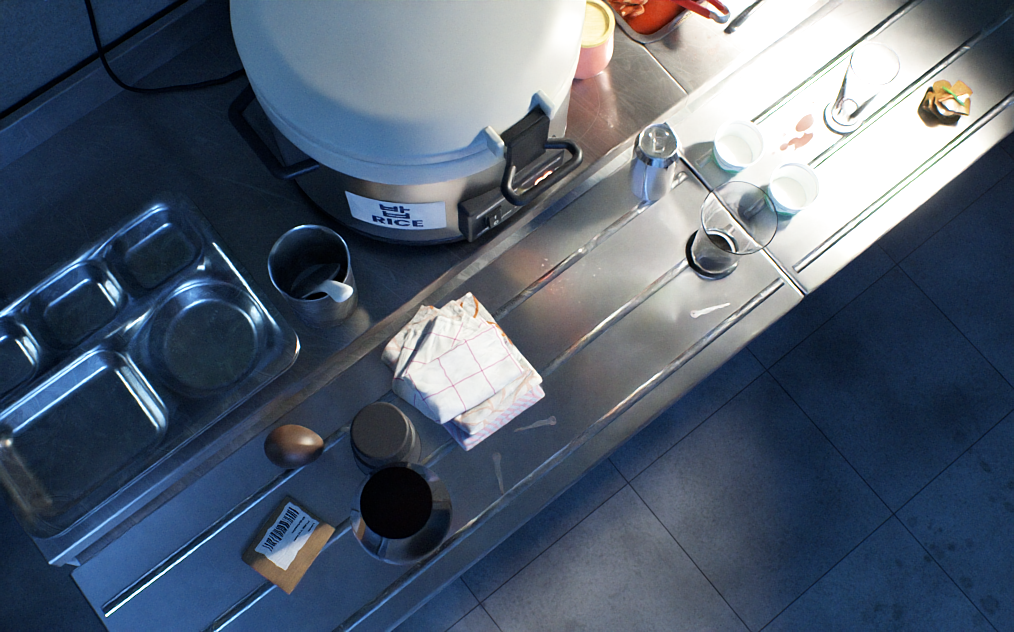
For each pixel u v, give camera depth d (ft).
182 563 4.813
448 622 7.446
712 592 7.538
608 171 5.395
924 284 8.209
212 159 5.174
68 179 5.130
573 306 5.186
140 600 4.765
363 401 5.036
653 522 7.666
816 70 5.567
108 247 4.897
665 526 7.660
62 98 5.022
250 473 4.931
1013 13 5.681
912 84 5.550
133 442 4.749
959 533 7.688
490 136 4.076
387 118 4.039
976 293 8.197
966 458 7.840
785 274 5.280
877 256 8.265
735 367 7.997
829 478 7.779
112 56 5.046
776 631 7.473
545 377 5.084
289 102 4.101
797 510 7.710
